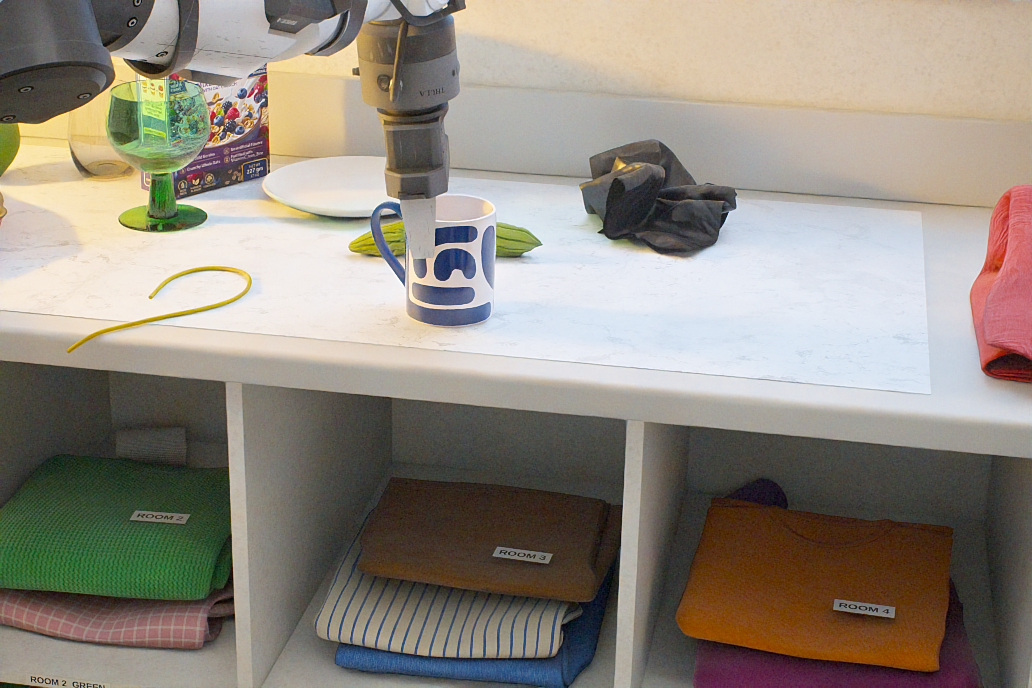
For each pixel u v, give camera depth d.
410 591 1.959
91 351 1.689
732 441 2.263
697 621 1.830
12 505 2.013
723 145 2.128
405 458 2.356
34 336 1.695
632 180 1.930
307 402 1.945
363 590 1.939
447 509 2.060
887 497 2.251
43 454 2.212
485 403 1.634
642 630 1.834
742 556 1.967
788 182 2.129
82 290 1.791
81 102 1.148
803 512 2.086
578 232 1.985
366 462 2.226
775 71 2.106
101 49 1.113
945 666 1.799
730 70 2.115
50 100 1.128
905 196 2.110
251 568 1.800
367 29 1.613
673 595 2.056
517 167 2.184
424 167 1.649
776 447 2.255
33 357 1.703
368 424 2.219
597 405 1.615
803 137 2.107
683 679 1.896
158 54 1.241
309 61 2.205
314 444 1.987
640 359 1.657
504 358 1.655
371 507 2.239
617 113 2.137
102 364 1.692
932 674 1.790
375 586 1.958
